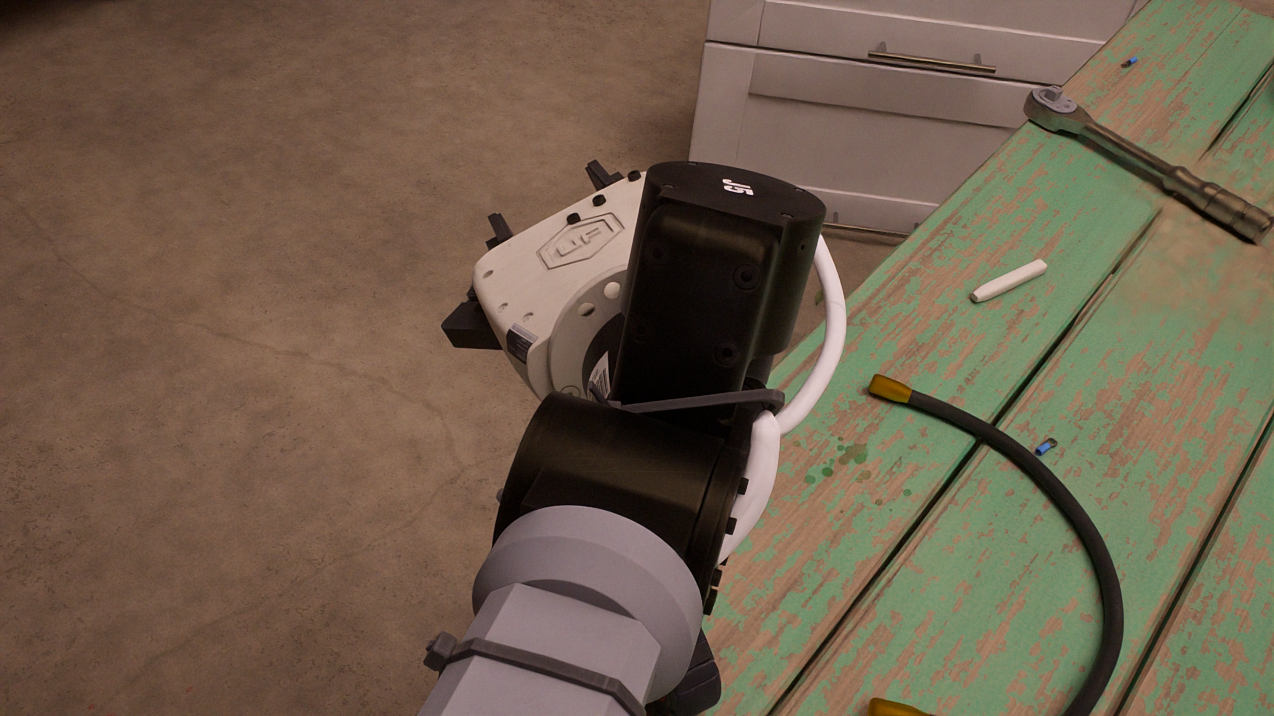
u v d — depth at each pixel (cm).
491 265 45.6
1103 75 111.4
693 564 26.1
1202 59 115.0
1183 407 80.3
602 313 38.7
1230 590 69.6
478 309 48.2
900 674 64.0
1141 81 111.1
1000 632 66.4
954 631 66.2
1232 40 118.3
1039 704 63.3
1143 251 92.4
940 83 180.9
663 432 27.9
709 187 32.2
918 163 194.7
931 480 74.0
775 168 199.7
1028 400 79.7
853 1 172.2
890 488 73.3
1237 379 82.7
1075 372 82.0
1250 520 73.6
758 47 181.2
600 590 23.5
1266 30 120.3
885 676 63.8
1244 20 121.5
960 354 82.5
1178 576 70.2
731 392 28.4
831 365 36.3
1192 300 88.6
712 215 29.7
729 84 186.3
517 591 23.7
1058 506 73.3
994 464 75.4
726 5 174.9
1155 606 68.4
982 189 96.8
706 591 26.3
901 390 77.5
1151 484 75.1
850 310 84.9
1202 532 72.8
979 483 74.1
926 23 172.8
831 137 192.8
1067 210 95.6
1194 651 66.4
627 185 46.4
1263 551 71.9
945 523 71.6
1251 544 72.2
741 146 196.8
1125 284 89.3
